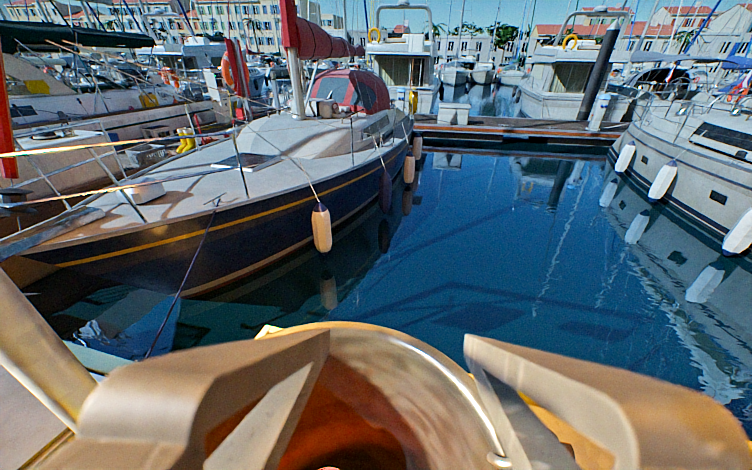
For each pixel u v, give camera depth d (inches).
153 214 90.90
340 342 13.00
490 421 9.61
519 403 3.69
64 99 196.95
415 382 12.46
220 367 2.36
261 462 2.95
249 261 126.56
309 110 191.89
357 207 182.38
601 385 2.31
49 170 127.64
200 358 2.56
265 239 124.18
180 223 91.43
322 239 131.80
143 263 93.20
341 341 12.98
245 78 235.26
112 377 2.08
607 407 2.07
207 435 10.87
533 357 3.24
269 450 3.06
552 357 3.25
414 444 13.57
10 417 29.04
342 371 13.68
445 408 11.46
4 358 10.87
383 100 237.92
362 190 172.42
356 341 12.94
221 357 2.64
